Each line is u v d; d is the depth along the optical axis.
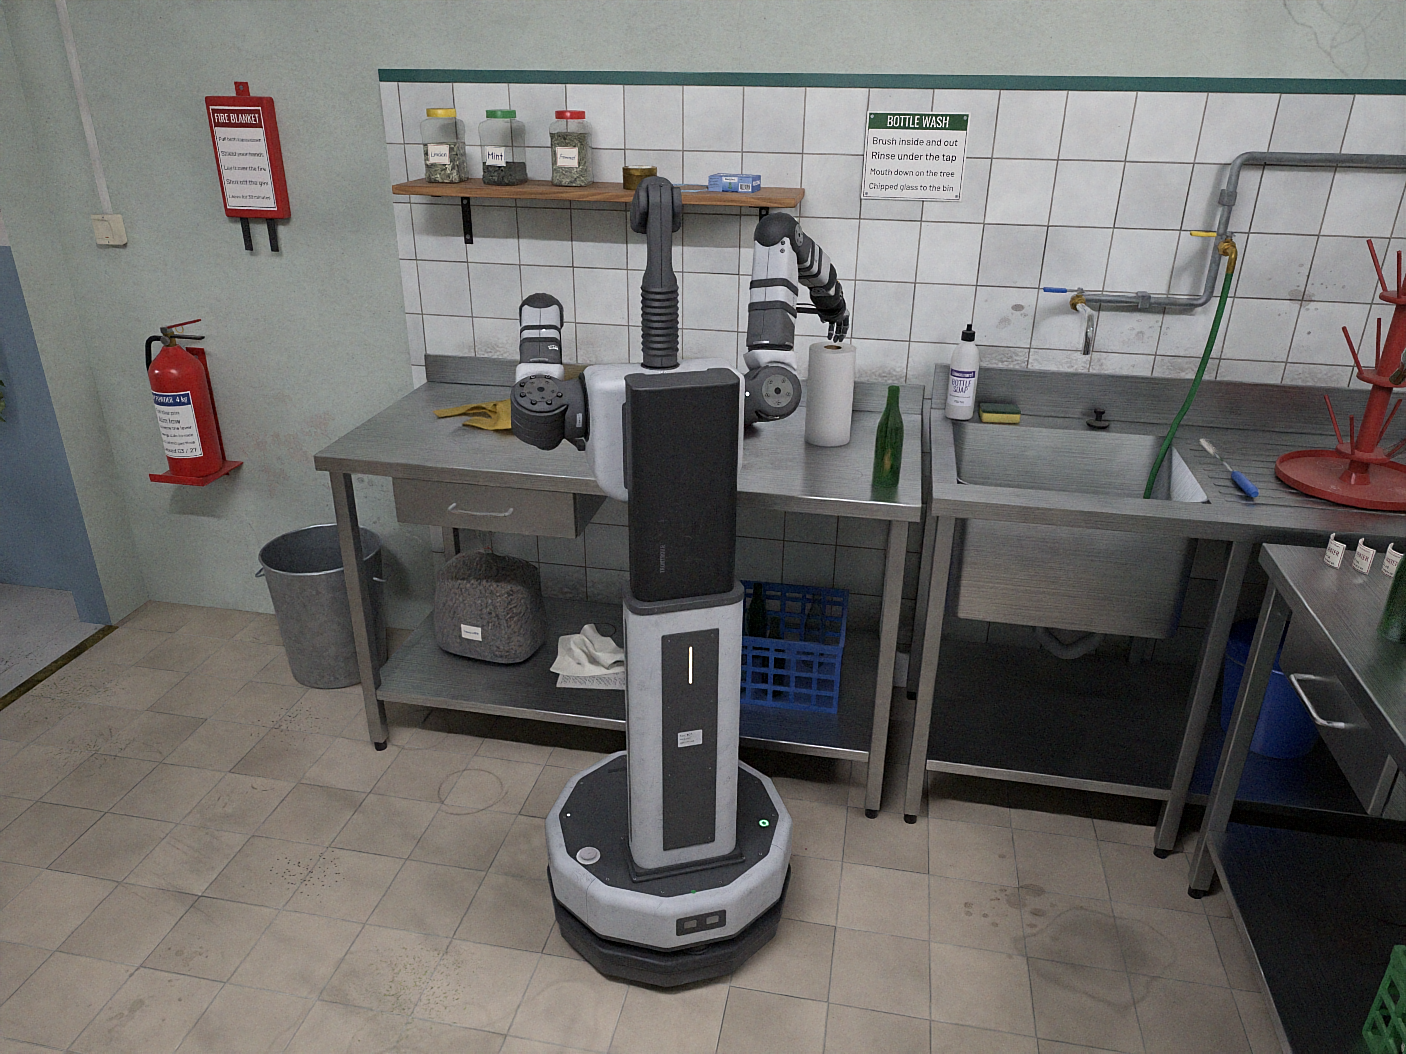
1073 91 2.321
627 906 1.944
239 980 2.064
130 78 2.754
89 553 3.236
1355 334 2.413
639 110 2.523
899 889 2.305
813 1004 2.022
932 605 2.244
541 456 2.379
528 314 1.937
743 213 2.576
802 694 2.650
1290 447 2.426
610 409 1.716
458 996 2.033
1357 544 1.987
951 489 2.162
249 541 3.316
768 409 1.851
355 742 2.784
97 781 2.626
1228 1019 1.998
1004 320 2.558
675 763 1.896
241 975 2.075
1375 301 2.375
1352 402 2.457
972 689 2.687
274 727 2.844
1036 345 2.567
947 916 2.234
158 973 2.078
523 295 2.780
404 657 2.812
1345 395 2.454
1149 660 2.824
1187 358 2.509
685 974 2.011
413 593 3.272
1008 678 2.736
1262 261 2.388
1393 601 1.767
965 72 2.353
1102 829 2.491
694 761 1.906
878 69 2.386
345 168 2.738
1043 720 2.562
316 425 3.084
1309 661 1.744
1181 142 2.320
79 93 2.783
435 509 2.383
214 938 2.162
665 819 1.945
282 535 3.047
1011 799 2.590
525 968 2.097
